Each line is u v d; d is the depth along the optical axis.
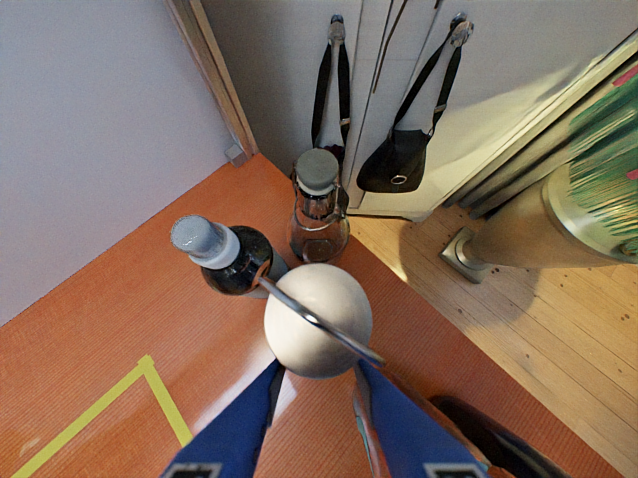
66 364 0.292
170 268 0.334
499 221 0.736
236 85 0.477
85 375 0.286
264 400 0.076
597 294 0.995
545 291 1.009
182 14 0.202
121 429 0.264
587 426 0.830
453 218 1.157
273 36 0.384
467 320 0.978
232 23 0.370
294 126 0.577
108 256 0.345
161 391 0.276
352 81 0.465
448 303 1.007
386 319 0.296
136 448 0.257
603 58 0.395
